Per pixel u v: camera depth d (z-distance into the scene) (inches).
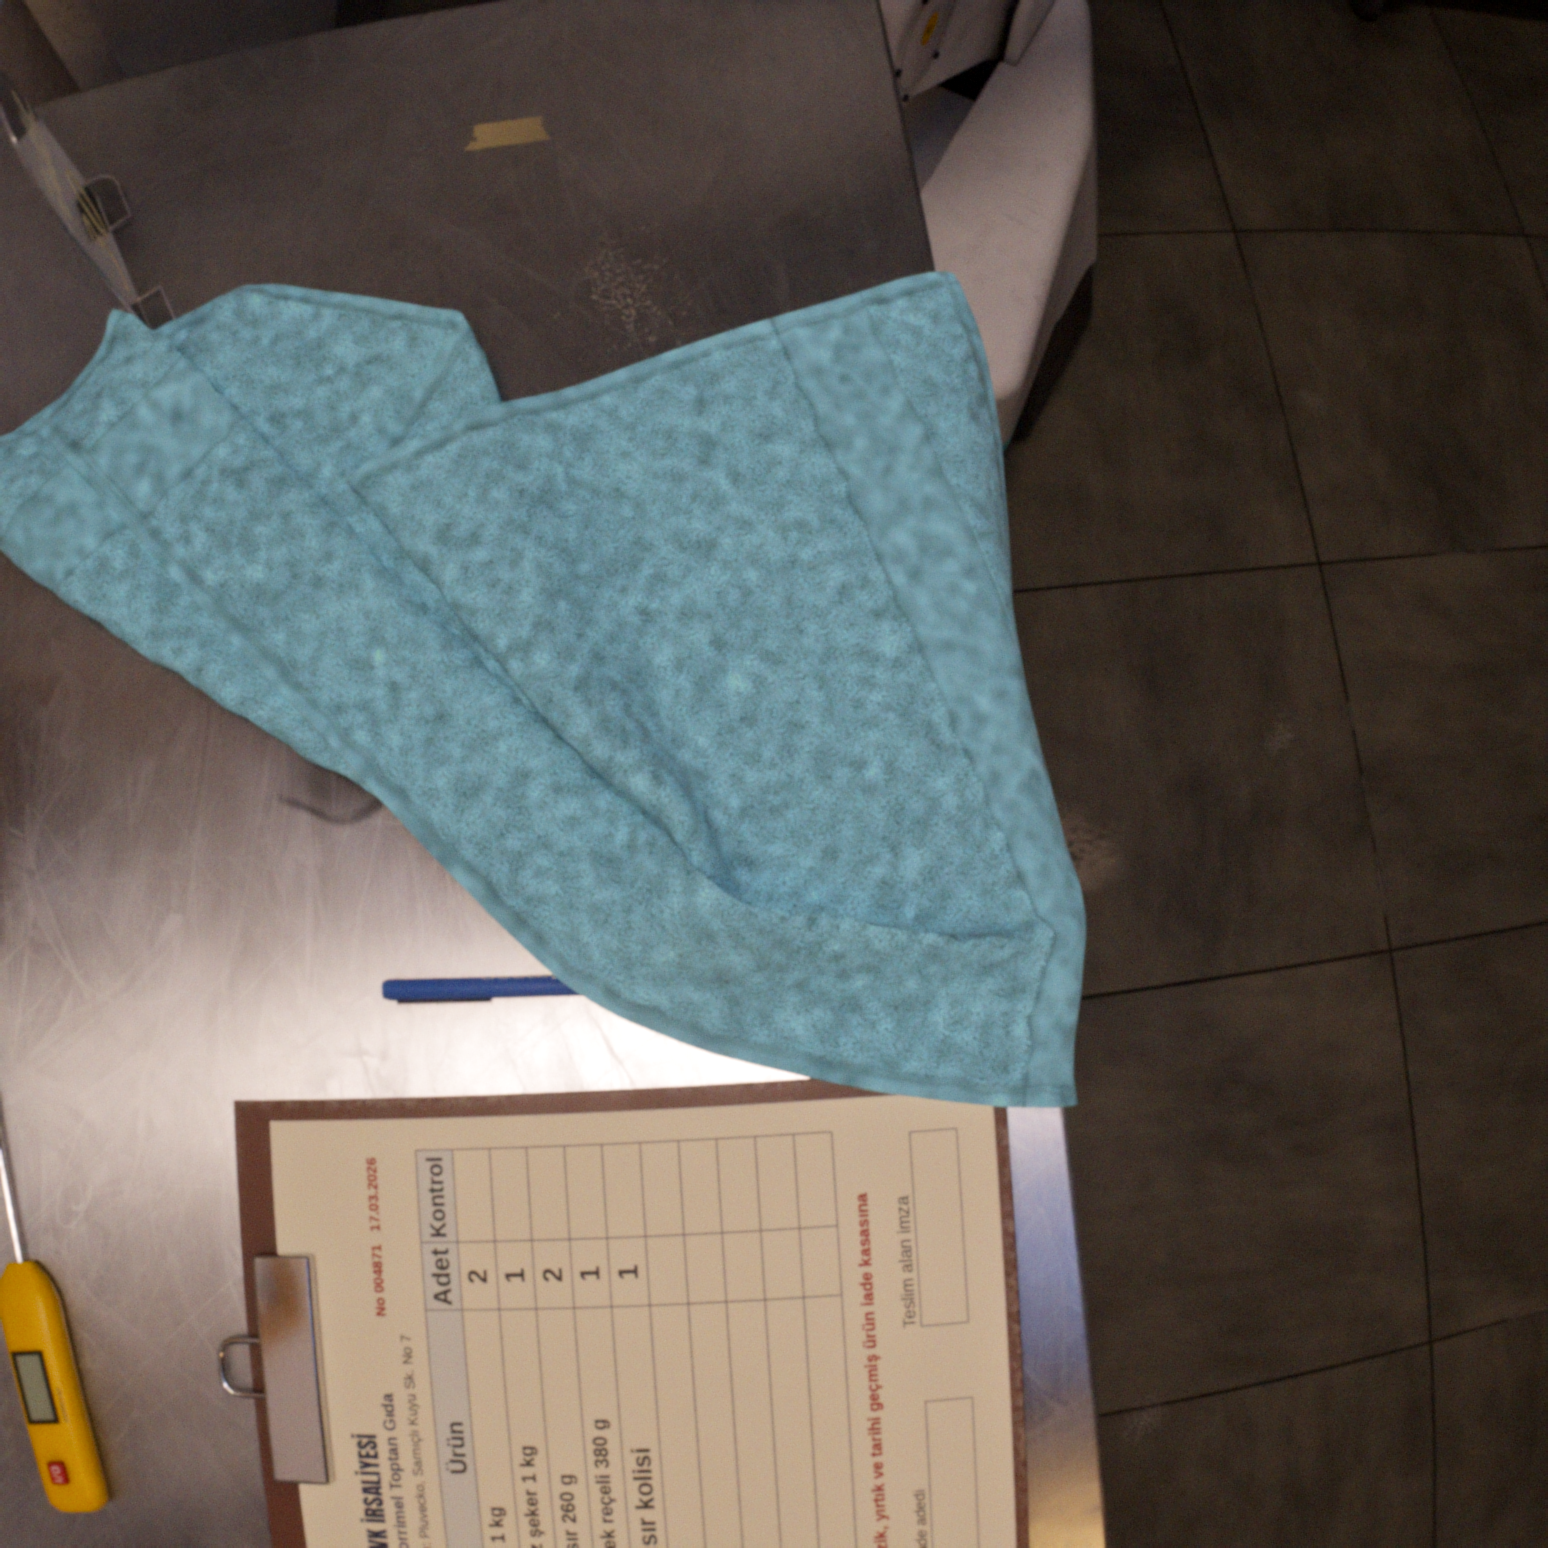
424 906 22.45
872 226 24.75
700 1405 20.75
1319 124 65.24
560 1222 21.33
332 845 22.65
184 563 23.11
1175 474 61.36
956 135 48.17
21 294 24.85
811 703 22.85
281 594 22.96
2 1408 20.76
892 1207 21.32
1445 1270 54.37
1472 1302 54.04
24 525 22.77
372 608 22.82
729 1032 21.81
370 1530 20.32
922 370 23.94
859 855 22.37
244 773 22.90
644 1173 21.47
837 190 24.91
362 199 25.03
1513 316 63.08
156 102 25.69
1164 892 57.77
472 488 22.88
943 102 51.90
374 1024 22.09
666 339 24.33
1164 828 58.29
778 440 23.72
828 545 23.34
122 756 22.98
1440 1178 55.17
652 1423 20.69
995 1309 20.99
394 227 24.89
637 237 24.75
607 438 23.76
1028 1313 21.10
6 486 22.92
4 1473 20.51
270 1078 21.92
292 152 25.30
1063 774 58.78
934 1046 21.74
